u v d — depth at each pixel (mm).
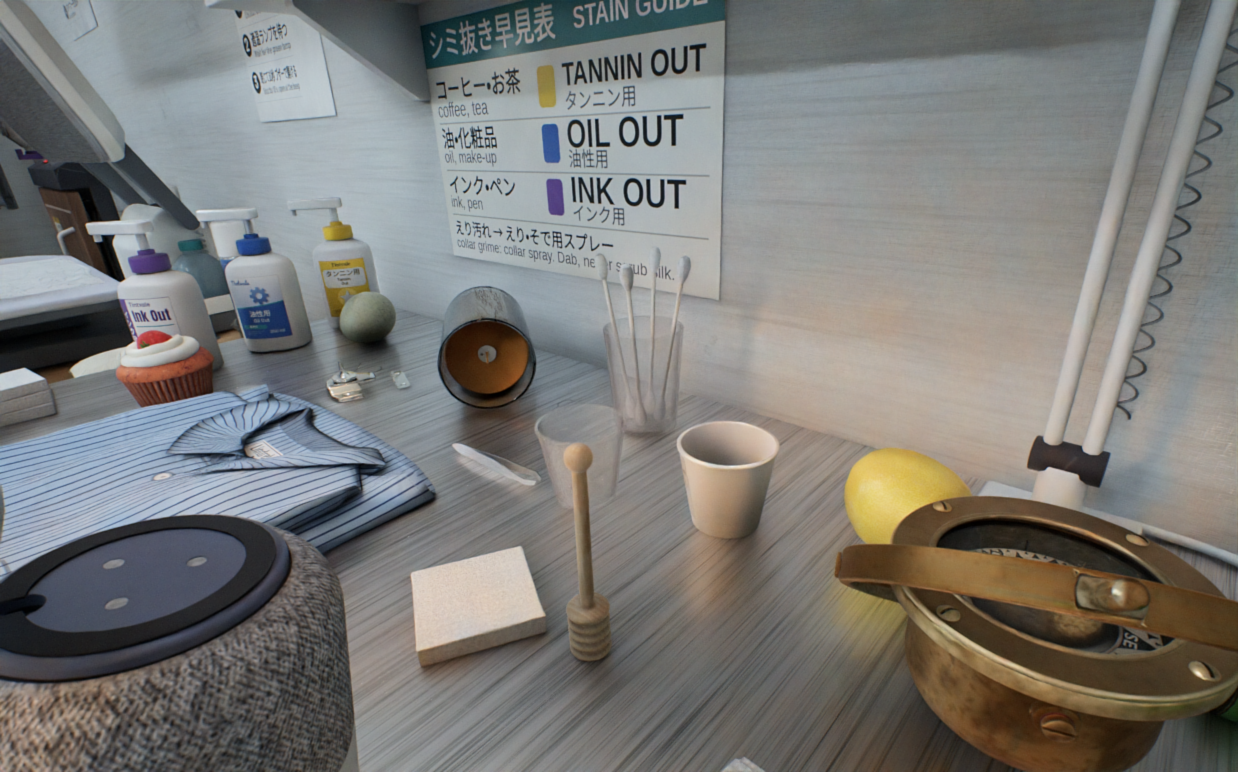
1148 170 328
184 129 1326
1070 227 358
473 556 372
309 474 435
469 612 313
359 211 923
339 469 446
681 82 493
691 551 368
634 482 441
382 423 549
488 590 327
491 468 465
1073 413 388
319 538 380
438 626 305
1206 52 257
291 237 1126
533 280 702
